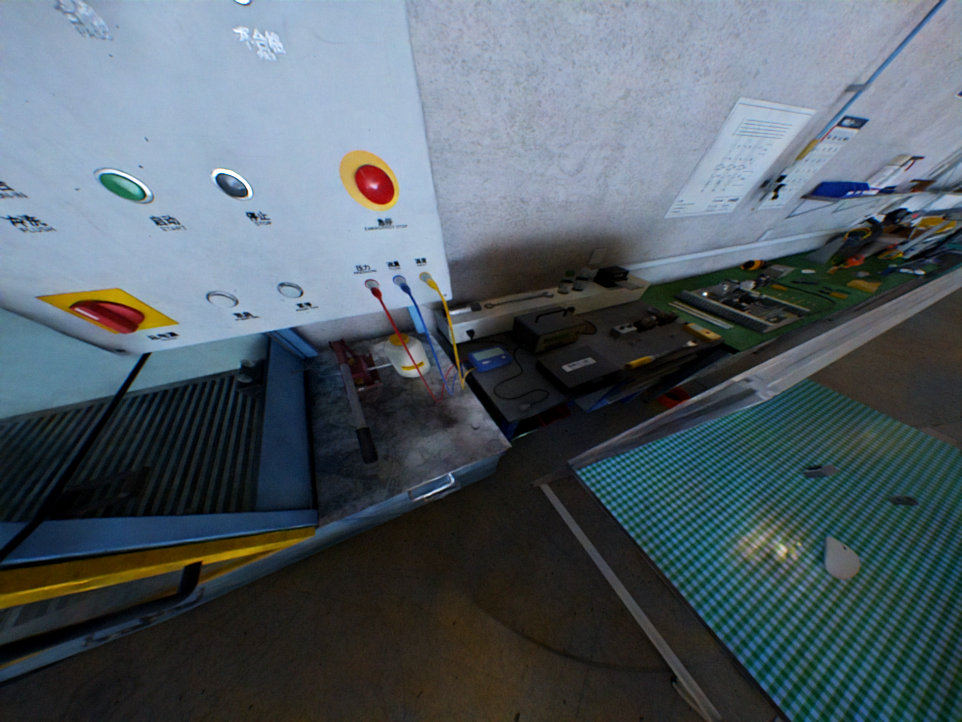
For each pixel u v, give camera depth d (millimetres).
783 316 1240
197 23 164
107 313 259
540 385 835
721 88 748
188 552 287
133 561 242
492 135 616
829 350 279
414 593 991
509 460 1421
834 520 593
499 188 729
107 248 232
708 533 565
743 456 712
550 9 485
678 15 569
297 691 807
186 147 203
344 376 661
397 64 211
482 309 981
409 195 295
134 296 270
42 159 182
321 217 278
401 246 342
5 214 195
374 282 364
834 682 410
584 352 888
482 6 450
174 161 206
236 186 227
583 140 712
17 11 141
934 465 709
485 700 805
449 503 1242
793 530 575
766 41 690
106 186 199
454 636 907
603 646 900
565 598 993
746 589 494
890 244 2074
